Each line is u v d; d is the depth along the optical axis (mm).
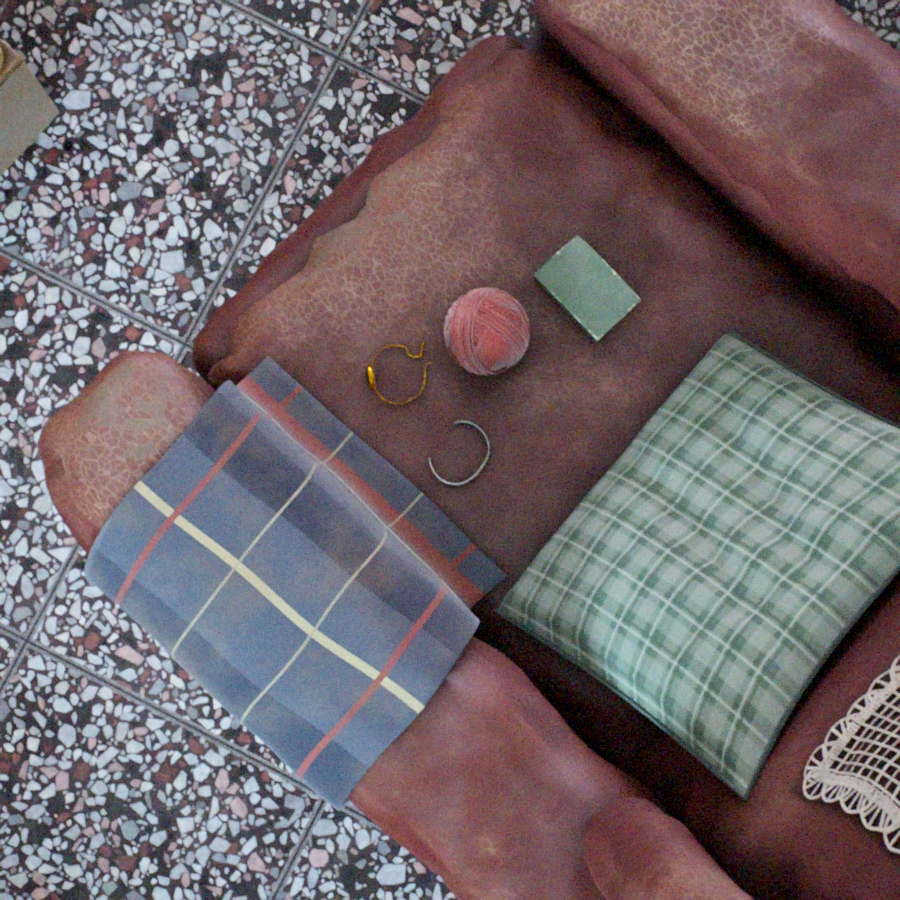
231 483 1680
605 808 1594
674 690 1647
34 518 2296
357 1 2368
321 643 1659
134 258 2331
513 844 1653
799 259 1901
